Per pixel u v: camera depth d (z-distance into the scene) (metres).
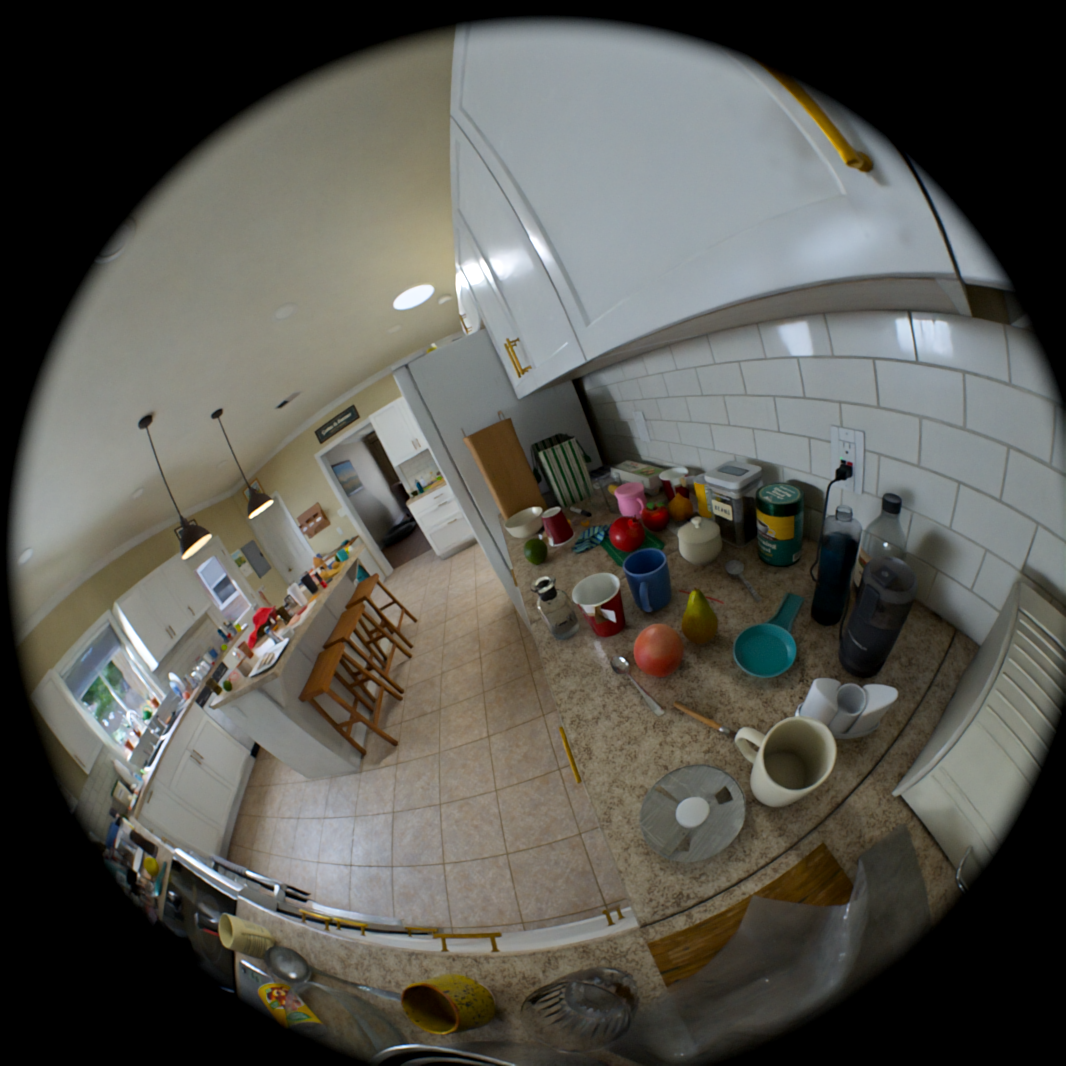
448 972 0.108
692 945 0.102
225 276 0.399
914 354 0.128
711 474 0.585
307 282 0.871
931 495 0.190
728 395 0.556
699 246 0.149
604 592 0.581
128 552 1.089
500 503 1.126
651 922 0.146
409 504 3.428
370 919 0.455
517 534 1.046
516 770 1.219
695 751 0.312
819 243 0.062
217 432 1.522
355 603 2.154
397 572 4.298
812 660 0.321
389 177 0.462
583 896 0.628
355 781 1.349
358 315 1.581
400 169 0.440
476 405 1.241
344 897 0.637
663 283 0.211
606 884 0.650
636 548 0.725
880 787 0.130
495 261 0.562
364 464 6.853
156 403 0.592
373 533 6.037
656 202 0.140
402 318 2.055
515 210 0.310
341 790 1.296
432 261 1.364
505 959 0.131
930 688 0.157
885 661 0.239
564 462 1.094
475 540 3.924
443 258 1.383
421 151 0.377
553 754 1.237
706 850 0.192
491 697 1.681
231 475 2.618
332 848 0.914
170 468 1.199
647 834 0.237
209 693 1.478
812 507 0.466
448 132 0.311
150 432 0.691
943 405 0.119
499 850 0.878
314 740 1.253
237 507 3.192
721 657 0.411
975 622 0.123
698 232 0.137
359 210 0.583
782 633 0.374
